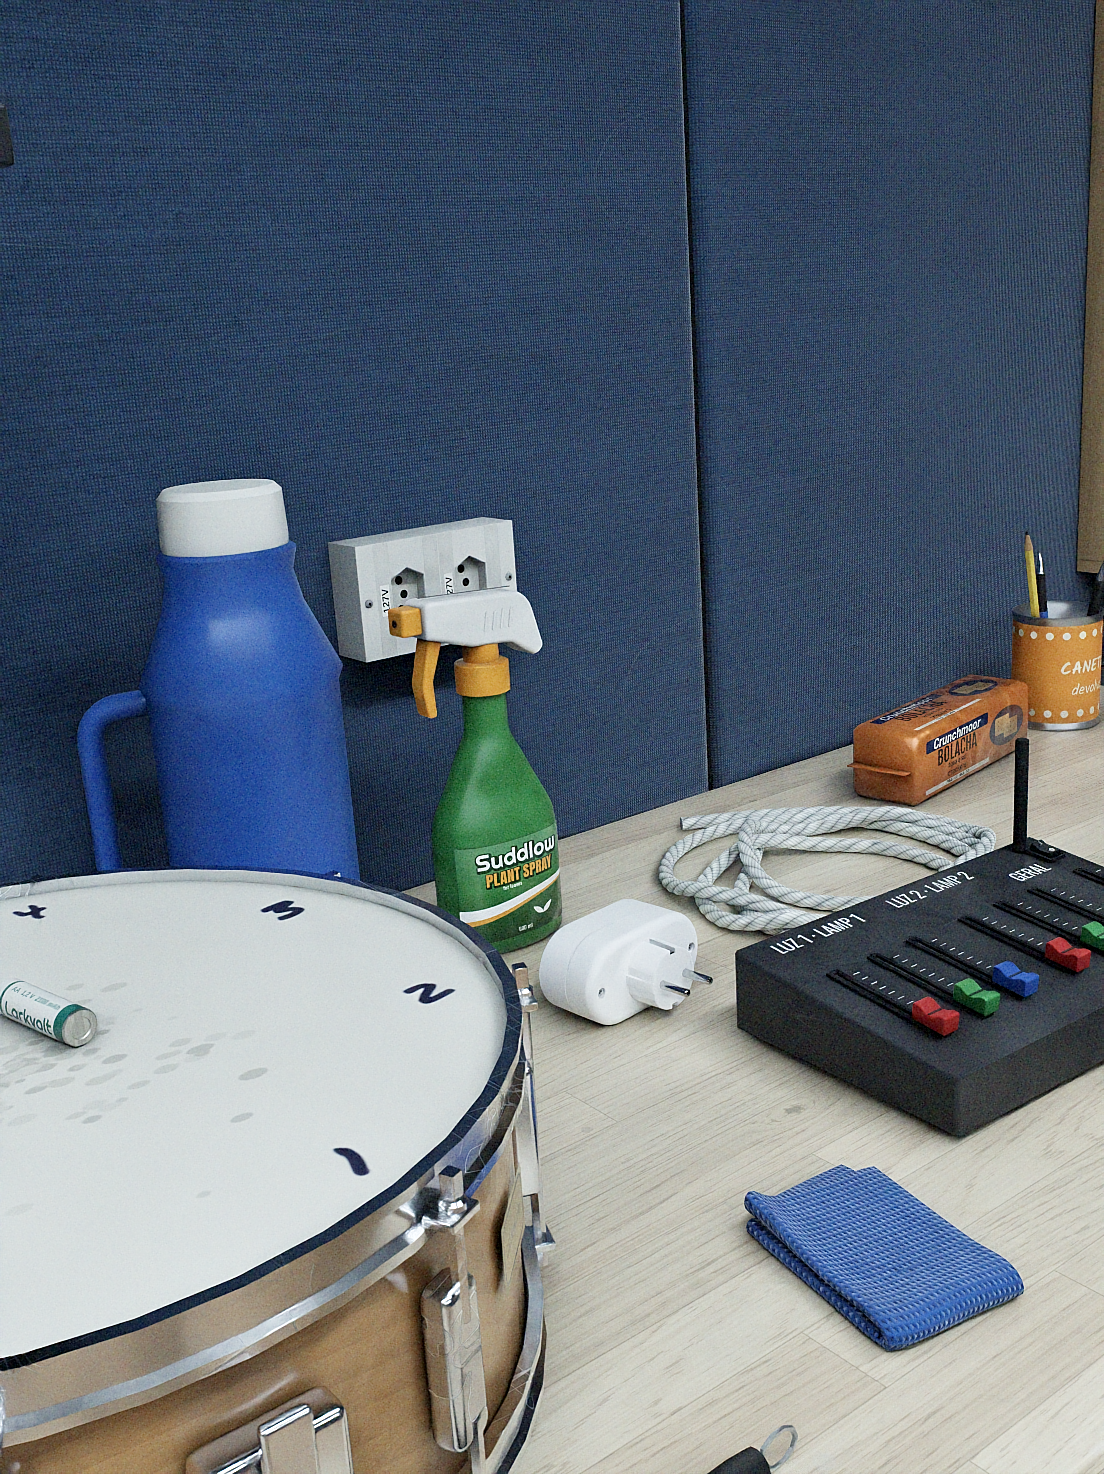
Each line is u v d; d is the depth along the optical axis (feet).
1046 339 4.580
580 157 3.420
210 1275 1.388
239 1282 1.343
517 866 3.061
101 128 2.764
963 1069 2.305
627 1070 2.606
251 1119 1.654
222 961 2.066
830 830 3.646
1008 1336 1.896
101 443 2.870
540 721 3.648
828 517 4.135
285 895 2.286
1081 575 4.918
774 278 3.851
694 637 3.910
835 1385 1.831
